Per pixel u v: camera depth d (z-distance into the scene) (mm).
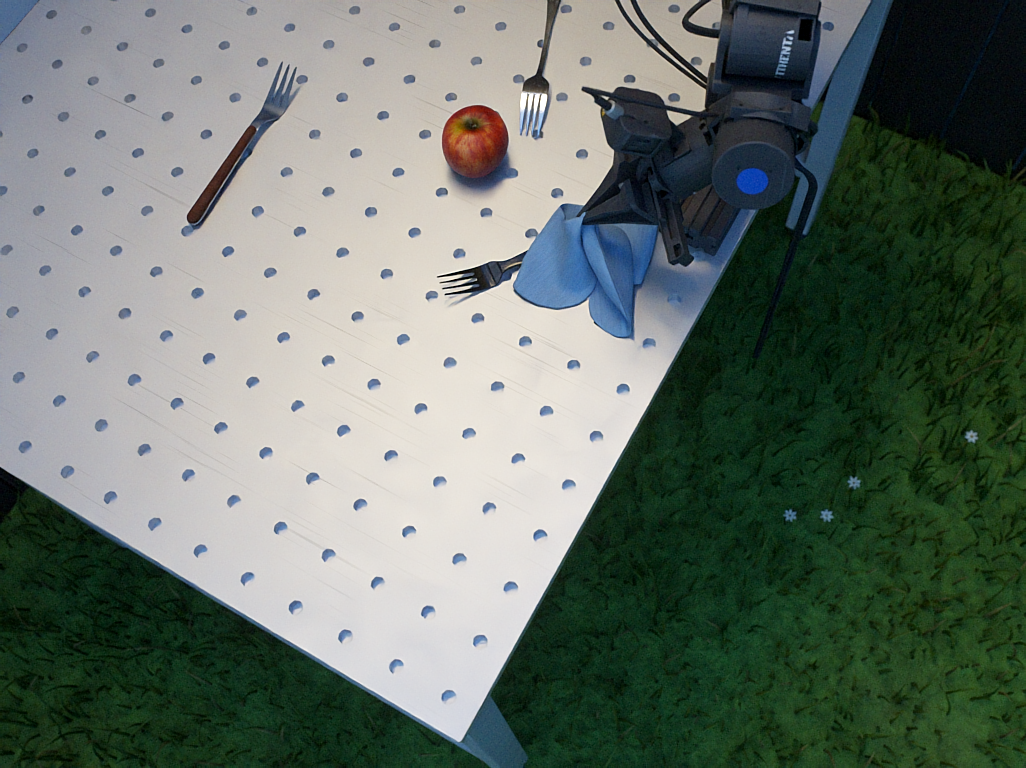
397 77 1164
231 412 1027
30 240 1113
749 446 1860
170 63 1190
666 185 928
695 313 1038
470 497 981
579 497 975
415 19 1193
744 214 1076
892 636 1741
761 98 839
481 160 1067
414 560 962
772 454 1886
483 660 926
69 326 1072
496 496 980
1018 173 2047
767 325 1329
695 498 1841
